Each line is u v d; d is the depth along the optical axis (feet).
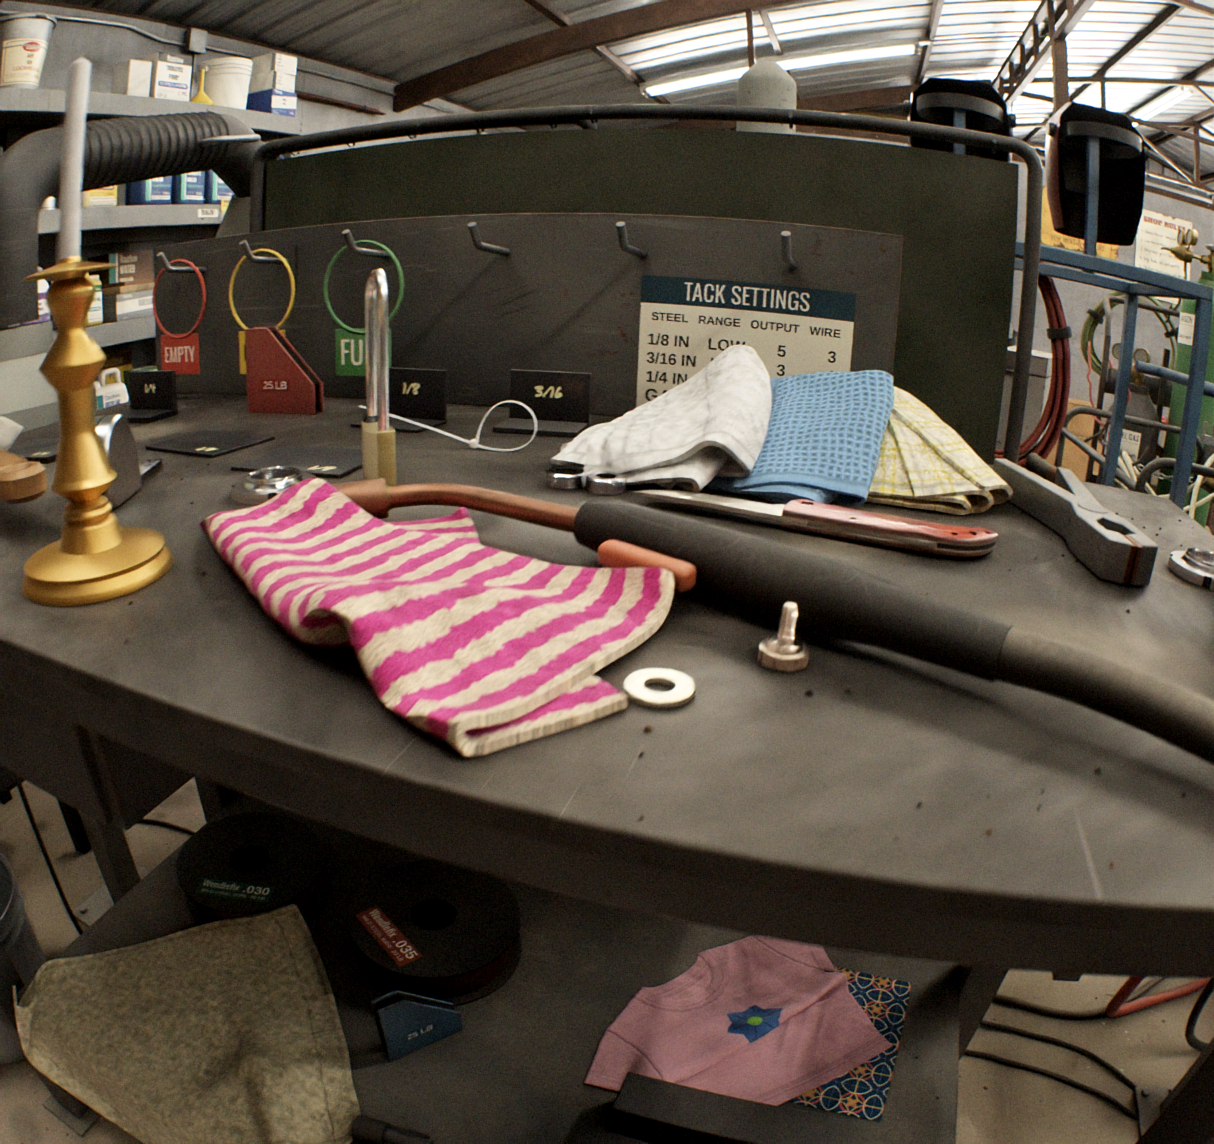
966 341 3.085
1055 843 0.680
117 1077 2.053
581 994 2.756
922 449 1.807
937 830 0.713
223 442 2.135
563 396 2.390
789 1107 2.256
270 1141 1.916
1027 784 0.776
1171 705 0.765
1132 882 0.613
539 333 2.589
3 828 4.282
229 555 1.224
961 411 3.194
